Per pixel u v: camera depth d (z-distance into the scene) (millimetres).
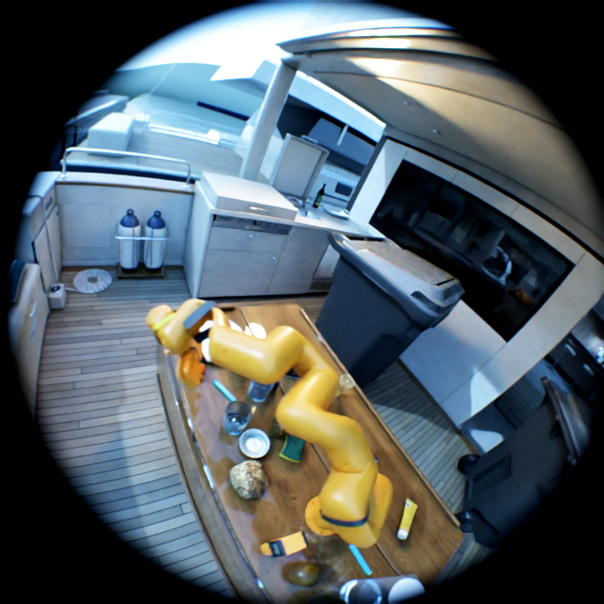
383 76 1188
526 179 1443
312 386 470
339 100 3971
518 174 1470
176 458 888
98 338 1434
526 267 7250
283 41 1299
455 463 1835
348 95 2020
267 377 437
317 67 1509
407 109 1585
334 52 1182
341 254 1582
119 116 3761
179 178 3234
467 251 5848
